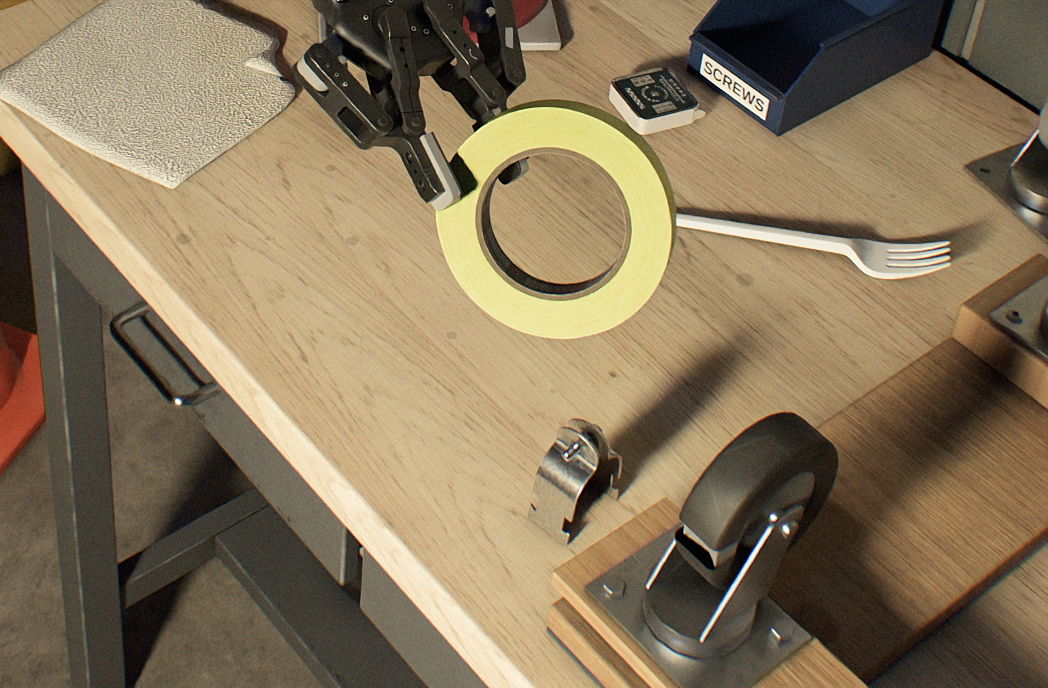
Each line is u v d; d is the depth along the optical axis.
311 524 1.286
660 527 1.062
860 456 1.158
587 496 1.149
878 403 1.196
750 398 1.225
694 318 1.283
